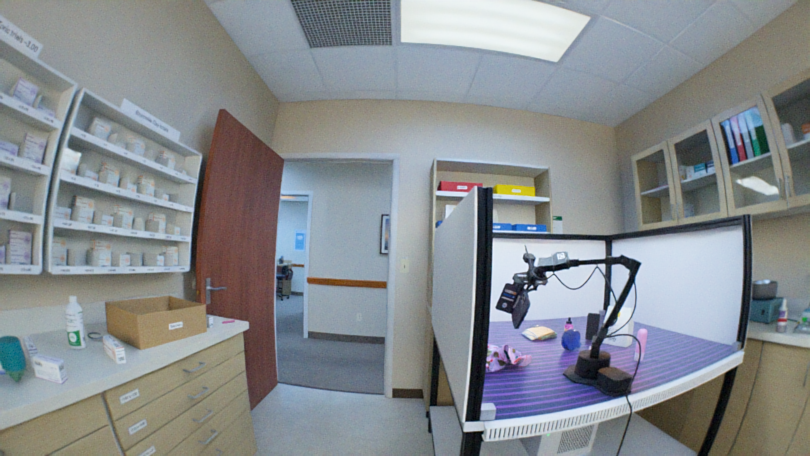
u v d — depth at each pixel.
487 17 1.396
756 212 0.781
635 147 2.223
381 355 3.356
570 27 1.333
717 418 0.577
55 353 0.340
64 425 0.208
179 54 1.059
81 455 0.213
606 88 1.887
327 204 4.034
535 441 1.051
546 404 0.666
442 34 1.598
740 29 0.662
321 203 4.035
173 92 1.100
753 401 0.473
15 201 0.309
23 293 0.331
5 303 0.242
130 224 0.881
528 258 1.092
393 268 2.340
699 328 0.909
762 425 0.354
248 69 1.819
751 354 0.588
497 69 1.931
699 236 0.991
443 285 1.256
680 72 1.359
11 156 0.242
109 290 0.777
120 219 0.788
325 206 4.031
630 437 0.990
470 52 1.766
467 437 0.620
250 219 1.887
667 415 1.024
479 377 0.630
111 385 0.401
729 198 0.987
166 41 0.930
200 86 1.316
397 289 2.337
